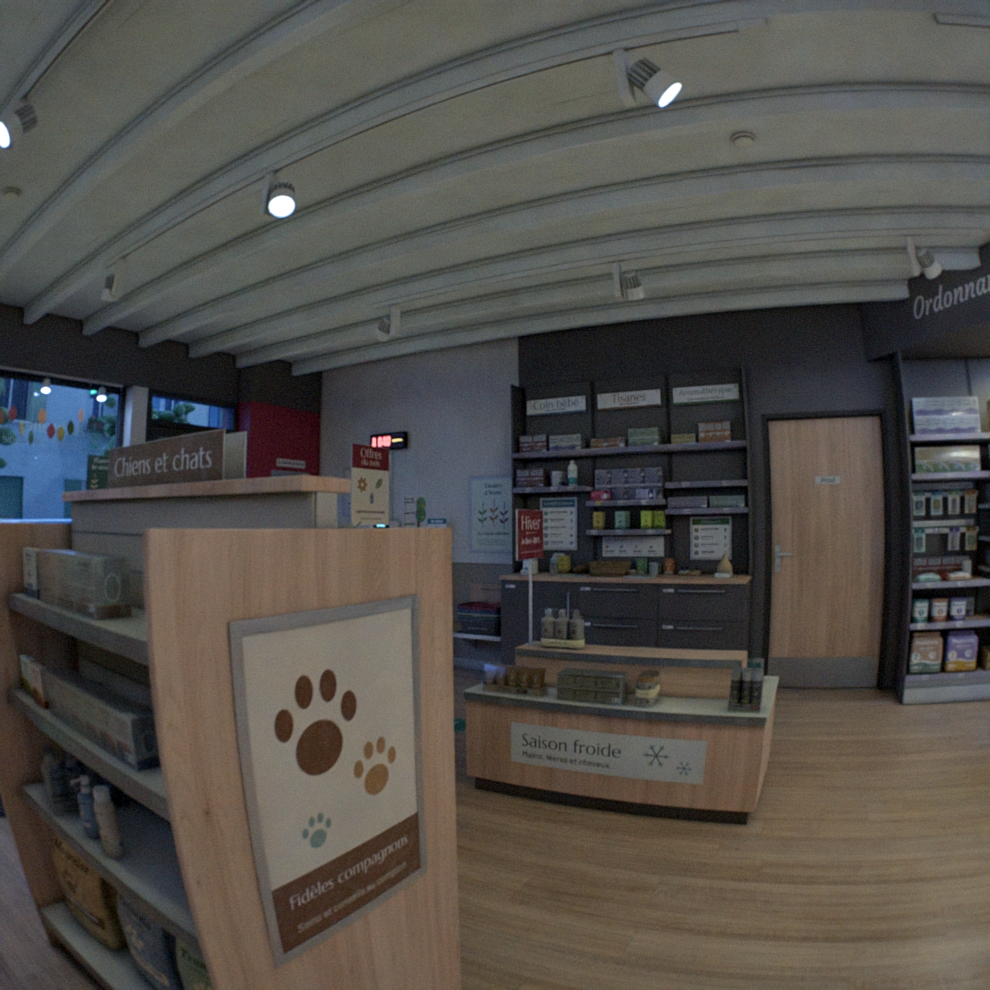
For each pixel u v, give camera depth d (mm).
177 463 1230
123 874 972
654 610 4387
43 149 1981
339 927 944
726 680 2567
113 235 2985
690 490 4716
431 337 5413
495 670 2919
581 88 2050
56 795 1166
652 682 2553
